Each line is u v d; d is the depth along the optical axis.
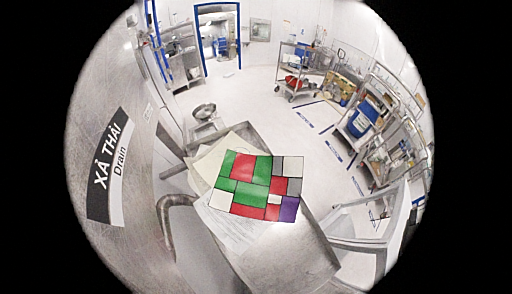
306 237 0.223
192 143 0.373
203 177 0.329
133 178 0.073
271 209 0.282
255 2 0.796
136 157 0.091
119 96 0.057
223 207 0.285
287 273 0.154
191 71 1.641
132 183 0.069
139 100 0.113
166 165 0.484
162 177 0.373
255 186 0.322
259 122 1.271
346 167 0.924
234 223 0.260
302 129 1.225
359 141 0.900
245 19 1.253
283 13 1.159
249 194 0.305
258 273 0.163
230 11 1.951
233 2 0.716
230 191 0.309
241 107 1.440
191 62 1.753
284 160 0.314
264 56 2.429
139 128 0.111
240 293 0.205
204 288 0.125
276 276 0.151
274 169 0.329
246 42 1.751
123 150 0.067
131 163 0.078
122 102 0.066
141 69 0.195
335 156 1.011
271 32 1.748
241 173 0.346
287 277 0.143
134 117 0.098
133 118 0.096
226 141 0.417
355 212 0.618
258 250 0.213
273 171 0.330
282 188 0.301
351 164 0.941
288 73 2.515
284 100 1.578
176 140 0.294
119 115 0.062
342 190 0.784
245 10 1.002
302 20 1.359
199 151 0.390
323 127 1.267
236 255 0.202
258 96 1.619
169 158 0.552
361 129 0.784
